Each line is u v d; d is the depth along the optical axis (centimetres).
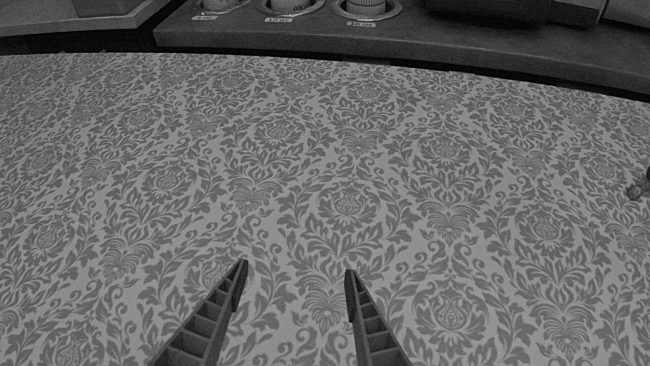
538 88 51.8
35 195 38.8
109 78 56.4
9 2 90.0
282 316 29.3
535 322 28.0
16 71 61.4
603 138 43.8
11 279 31.1
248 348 27.4
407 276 31.5
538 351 26.3
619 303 28.3
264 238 34.6
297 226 35.5
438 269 31.9
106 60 61.0
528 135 44.2
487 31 60.4
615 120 46.6
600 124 45.9
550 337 27.0
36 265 32.3
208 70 56.3
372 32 59.5
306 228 35.3
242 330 28.5
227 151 43.1
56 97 53.5
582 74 54.8
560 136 44.1
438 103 49.0
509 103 49.0
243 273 16.9
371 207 36.9
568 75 55.5
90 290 30.7
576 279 30.4
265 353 27.2
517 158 41.4
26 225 35.7
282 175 40.2
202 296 30.5
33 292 30.2
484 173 39.8
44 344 26.9
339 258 33.0
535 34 60.3
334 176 40.0
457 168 40.4
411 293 30.4
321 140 44.1
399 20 63.0
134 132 46.2
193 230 35.3
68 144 45.0
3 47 91.1
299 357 27.0
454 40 57.6
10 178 40.9
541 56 54.7
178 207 37.3
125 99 51.7
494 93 50.7
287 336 28.1
